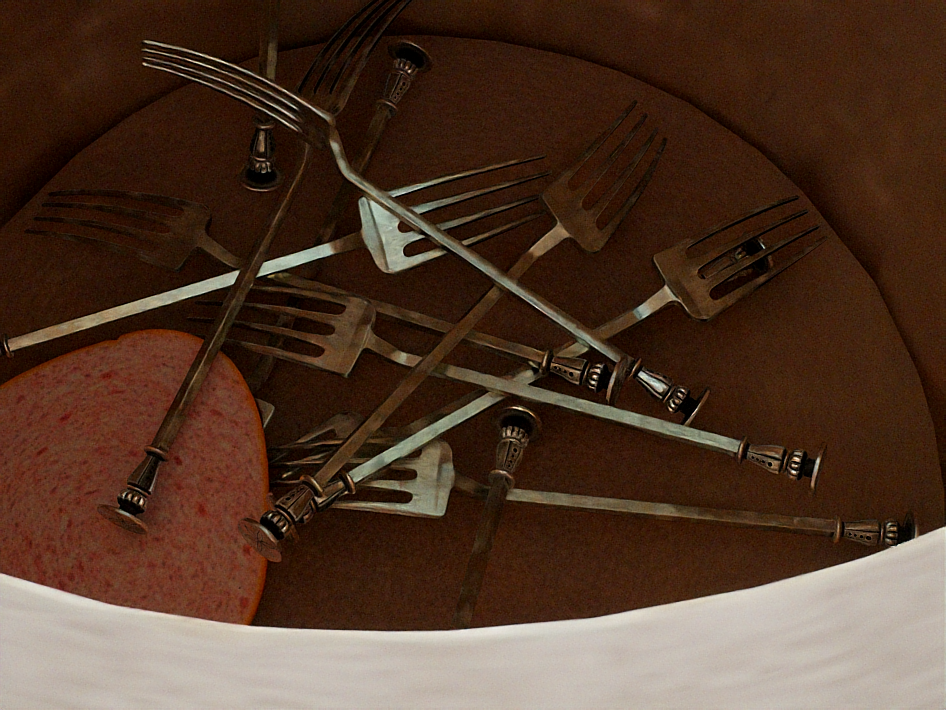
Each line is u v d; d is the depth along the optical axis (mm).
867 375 491
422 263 479
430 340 494
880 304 501
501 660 172
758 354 494
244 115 524
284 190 486
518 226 510
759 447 446
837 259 507
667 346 495
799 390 490
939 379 484
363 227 477
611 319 498
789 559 469
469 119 524
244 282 476
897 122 482
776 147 516
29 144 505
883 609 174
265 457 460
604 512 463
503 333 496
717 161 519
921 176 481
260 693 170
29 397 479
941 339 484
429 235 472
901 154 485
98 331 495
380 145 520
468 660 172
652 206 513
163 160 517
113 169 515
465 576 440
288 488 475
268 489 457
